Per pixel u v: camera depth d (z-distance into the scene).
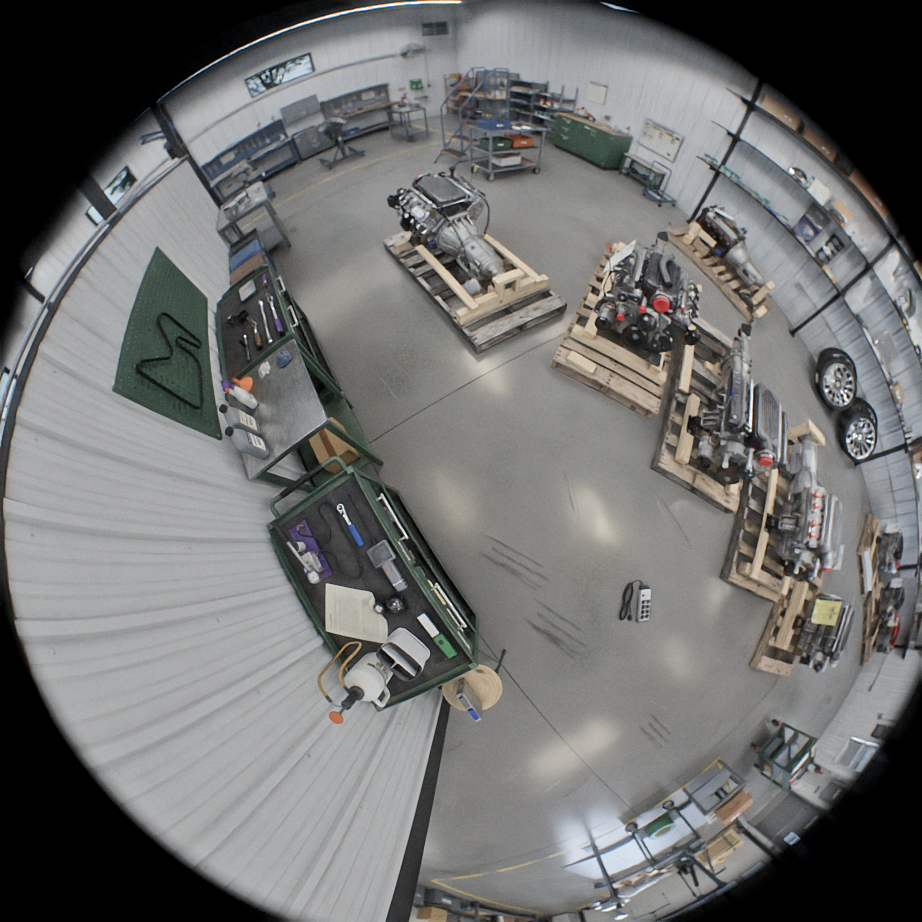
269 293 1.423
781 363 2.300
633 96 1.433
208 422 1.021
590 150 2.866
